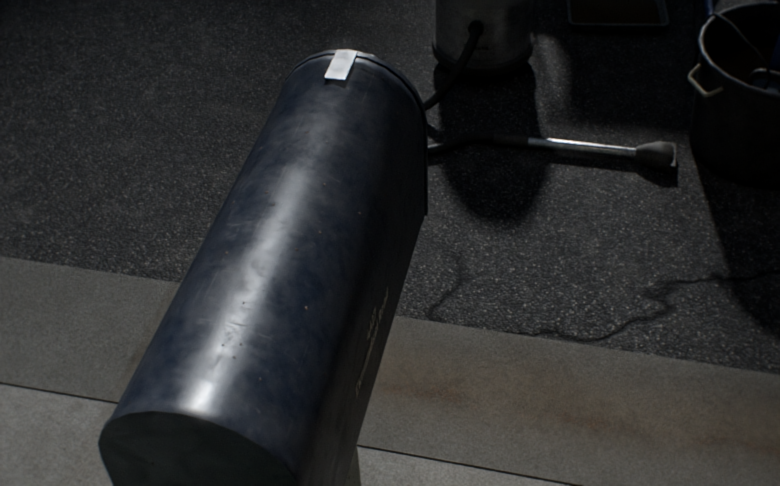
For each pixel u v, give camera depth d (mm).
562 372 2334
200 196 2850
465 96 3166
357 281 860
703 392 2279
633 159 2902
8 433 2252
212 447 715
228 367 726
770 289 2505
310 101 969
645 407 2254
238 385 719
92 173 2944
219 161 2965
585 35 3402
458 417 2253
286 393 738
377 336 963
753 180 2767
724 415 2232
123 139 3061
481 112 3100
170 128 3095
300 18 3554
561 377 2324
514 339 2412
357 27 3496
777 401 2254
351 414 886
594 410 2253
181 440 718
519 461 2157
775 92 2766
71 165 2975
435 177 2875
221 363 728
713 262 2581
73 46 3464
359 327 869
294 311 782
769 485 2099
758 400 2258
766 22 2886
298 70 1035
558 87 3183
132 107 3185
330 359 797
